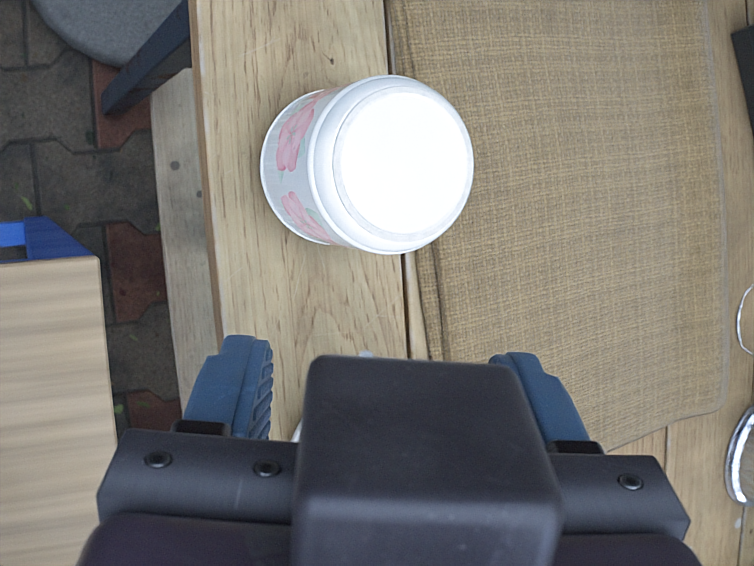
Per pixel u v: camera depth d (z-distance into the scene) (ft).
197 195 3.221
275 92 1.448
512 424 0.322
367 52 1.522
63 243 1.606
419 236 1.213
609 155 1.810
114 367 3.917
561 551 0.345
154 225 3.934
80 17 3.452
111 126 3.771
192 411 0.475
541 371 0.565
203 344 3.306
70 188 3.718
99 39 3.512
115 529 0.334
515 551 0.279
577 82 1.744
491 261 1.684
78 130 3.698
